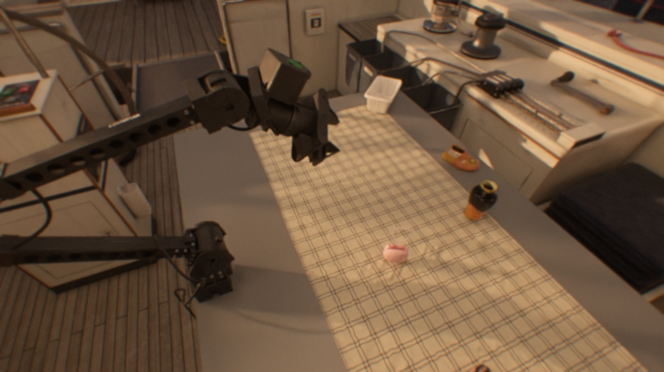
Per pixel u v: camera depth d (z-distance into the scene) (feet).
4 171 1.286
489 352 2.145
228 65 12.358
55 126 3.545
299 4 7.685
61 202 4.120
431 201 3.103
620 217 3.737
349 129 3.963
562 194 4.041
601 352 2.133
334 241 2.794
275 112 1.605
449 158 3.446
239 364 2.120
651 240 3.503
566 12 5.510
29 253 1.510
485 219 2.937
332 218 2.974
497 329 2.249
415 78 5.890
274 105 1.597
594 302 2.376
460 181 3.294
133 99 9.361
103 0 16.918
